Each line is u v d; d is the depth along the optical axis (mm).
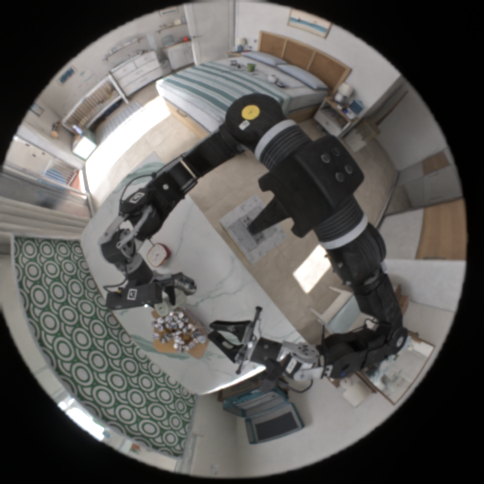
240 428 569
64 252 460
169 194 264
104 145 1473
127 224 615
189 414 373
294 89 857
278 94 841
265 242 894
